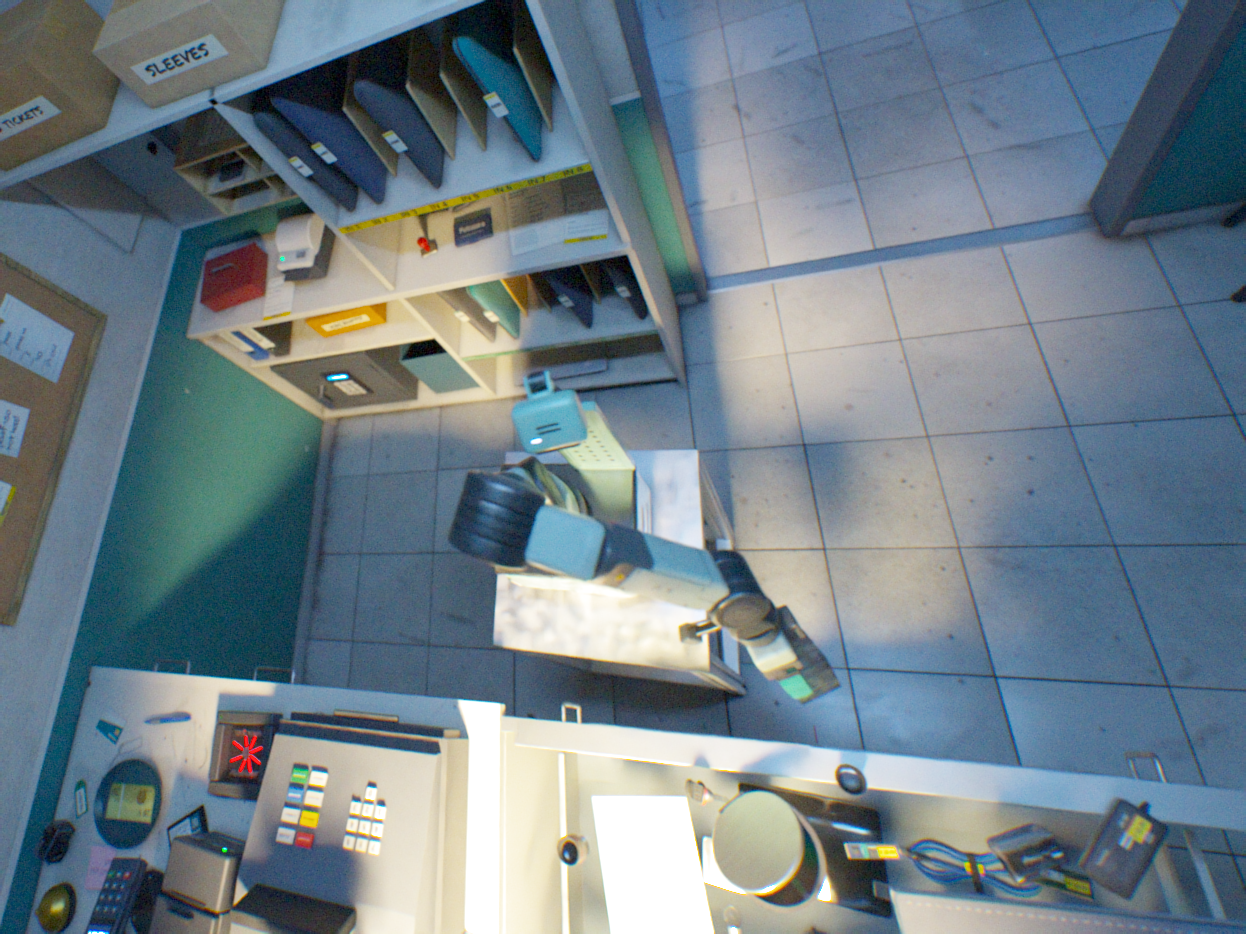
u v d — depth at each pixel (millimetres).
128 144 1897
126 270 2117
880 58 2536
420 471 2689
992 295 2045
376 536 2654
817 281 2298
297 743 1324
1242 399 1702
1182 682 1550
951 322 2065
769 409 2196
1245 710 1491
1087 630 1654
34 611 1698
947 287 2110
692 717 1943
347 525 2735
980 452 1898
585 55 1482
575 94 1297
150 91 1418
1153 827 865
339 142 1544
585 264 2000
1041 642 1682
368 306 2217
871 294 2202
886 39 2558
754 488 2119
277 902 1139
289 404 2738
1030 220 2084
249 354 2472
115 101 1565
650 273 1924
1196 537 1637
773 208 2479
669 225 2108
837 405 2111
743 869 976
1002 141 2217
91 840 1586
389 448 2799
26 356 1768
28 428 1745
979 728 1668
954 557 1827
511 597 1517
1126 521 1704
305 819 1221
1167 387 1776
